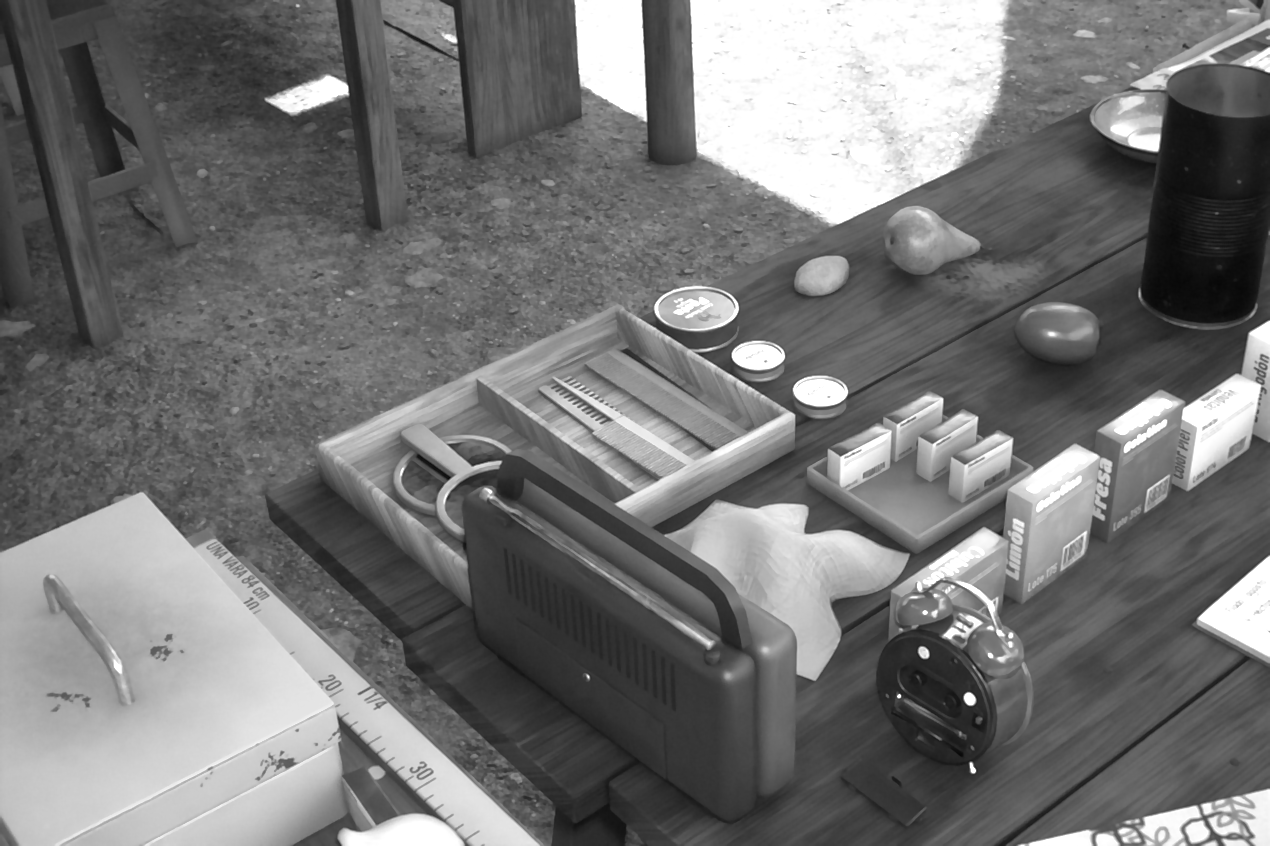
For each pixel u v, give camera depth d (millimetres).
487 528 1173
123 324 2961
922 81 3585
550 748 1184
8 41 2633
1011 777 1147
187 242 3158
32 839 936
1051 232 1698
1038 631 1256
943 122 3431
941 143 3366
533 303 2966
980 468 1361
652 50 3220
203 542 1255
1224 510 1355
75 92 3243
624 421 1457
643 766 1168
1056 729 1179
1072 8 3843
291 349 2880
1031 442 1433
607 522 1110
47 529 2530
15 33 2594
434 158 3398
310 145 3462
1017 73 3603
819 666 1234
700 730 1082
